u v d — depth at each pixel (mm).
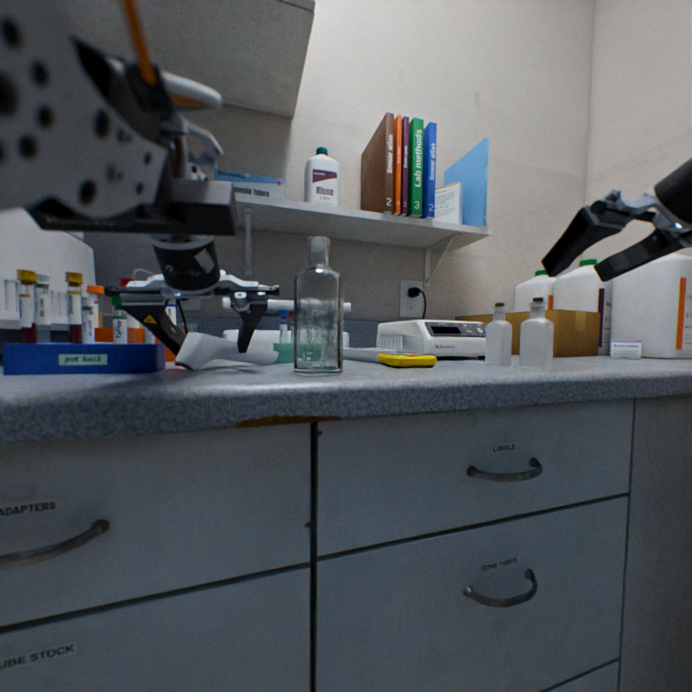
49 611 267
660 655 534
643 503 500
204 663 308
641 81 1069
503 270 1144
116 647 284
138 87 112
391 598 368
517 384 359
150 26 632
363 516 352
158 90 115
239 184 764
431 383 326
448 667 399
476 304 1116
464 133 1066
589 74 1222
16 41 72
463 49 1049
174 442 290
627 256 379
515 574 425
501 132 1112
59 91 87
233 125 848
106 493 276
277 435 318
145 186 150
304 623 337
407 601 375
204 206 200
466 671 408
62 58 84
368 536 355
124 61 145
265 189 782
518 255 1162
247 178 768
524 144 1145
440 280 1067
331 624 347
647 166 1054
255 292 345
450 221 909
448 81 1038
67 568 270
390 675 373
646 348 736
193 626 303
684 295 698
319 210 743
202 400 258
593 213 288
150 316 337
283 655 332
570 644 465
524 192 1156
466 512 395
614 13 1147
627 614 502
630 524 493
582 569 465
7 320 407
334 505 341
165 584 294
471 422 391
